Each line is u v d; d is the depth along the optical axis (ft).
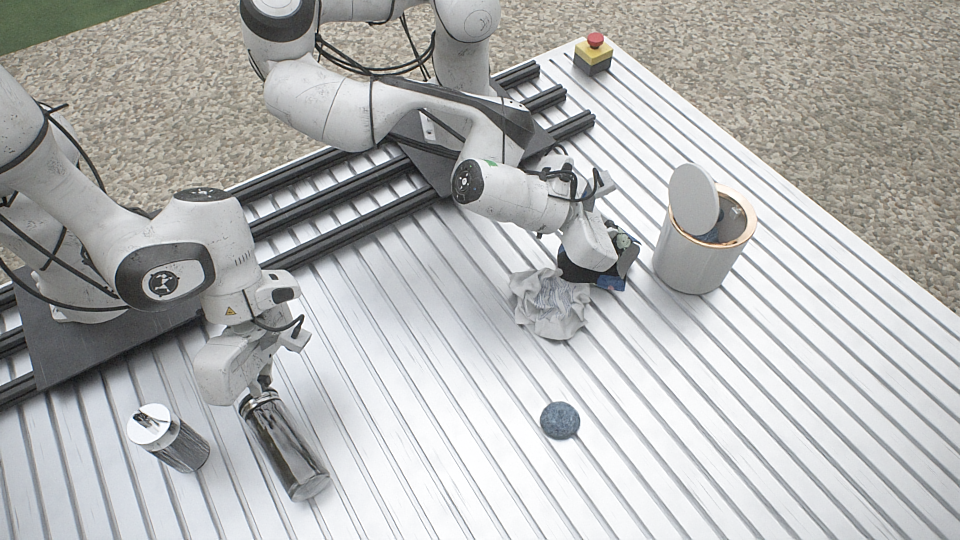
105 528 3.030
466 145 3.212
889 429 3.221
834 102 8.281
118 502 3.099
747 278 3.773
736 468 3.145
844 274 3.773
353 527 3.006
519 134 3.109
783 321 3.643
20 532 3.028
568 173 3.111
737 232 3.629
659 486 3.083
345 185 4.170
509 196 2.959
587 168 4.323
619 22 9.404
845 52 8.874
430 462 3.178
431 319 3.683
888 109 8.180
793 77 8.590
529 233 4.058
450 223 4.070
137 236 2.387
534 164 4.356
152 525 3.033
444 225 4.113
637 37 9.183
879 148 7.780
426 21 9.562
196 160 7.935
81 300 3.419
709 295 3.710
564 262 3.760
